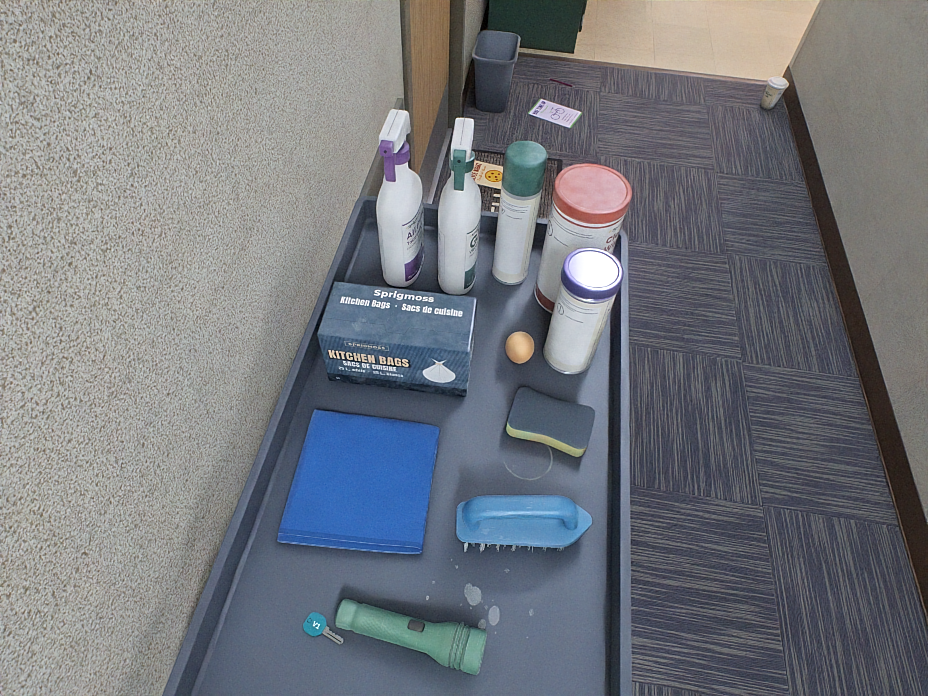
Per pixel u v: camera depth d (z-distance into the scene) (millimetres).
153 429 622
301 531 737
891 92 2069
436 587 718
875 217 2054
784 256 2324
